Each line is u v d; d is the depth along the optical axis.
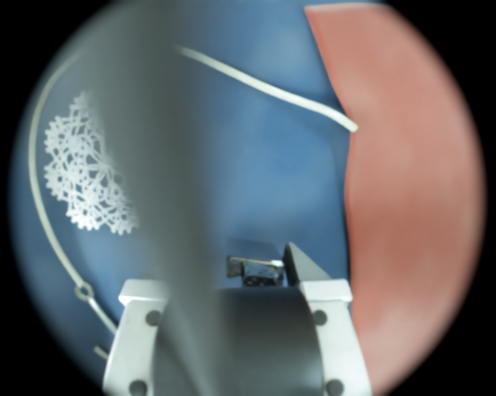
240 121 0.148
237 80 0.144
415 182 0.165
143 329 0.071
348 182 0.154
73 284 0.156
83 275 0.156
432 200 0.170
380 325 0.180
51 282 0.154
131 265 0.158
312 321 0.057
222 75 0.142
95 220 0.149
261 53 0.142
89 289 0.153
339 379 0.059
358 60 0.146
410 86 0.153
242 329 0.055
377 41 0.145
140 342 0.068
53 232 0.149
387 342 0.188
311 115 0.151
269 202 0.159
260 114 0.149
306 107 0.137
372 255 0.170
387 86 0.151
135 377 0.059
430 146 0.162
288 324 0.056
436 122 0.159
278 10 0.138
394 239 0.171
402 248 0.173
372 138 0.153
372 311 0.178
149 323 0.072
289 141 0.153
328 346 0.069
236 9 0.136
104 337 0.165
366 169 0.157
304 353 0.050
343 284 0.103
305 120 0.152
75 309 0.160
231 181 0.154
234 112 0.147
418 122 0.158
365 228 0.165
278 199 0.159
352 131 0.140
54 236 0.147
